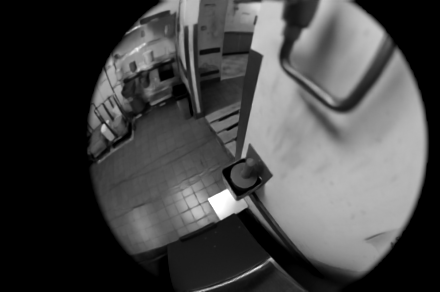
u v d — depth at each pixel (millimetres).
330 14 73
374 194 122
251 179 461
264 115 299
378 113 94
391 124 82
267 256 410
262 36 183
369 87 65
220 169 1571
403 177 73
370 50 66
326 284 303
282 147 292
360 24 53
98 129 872
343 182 176
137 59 996
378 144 106
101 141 872
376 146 109
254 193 658
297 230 413
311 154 222
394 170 87
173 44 1295
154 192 1164
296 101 202
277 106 248
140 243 675
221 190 1429
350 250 180
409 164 64
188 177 1411
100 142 850
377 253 95
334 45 100
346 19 62
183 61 1242
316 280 399
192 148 1637
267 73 226
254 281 266
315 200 258
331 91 140
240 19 2666
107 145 1045
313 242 339
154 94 1685
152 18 495
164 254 443
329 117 161
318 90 111
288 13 73
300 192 300
